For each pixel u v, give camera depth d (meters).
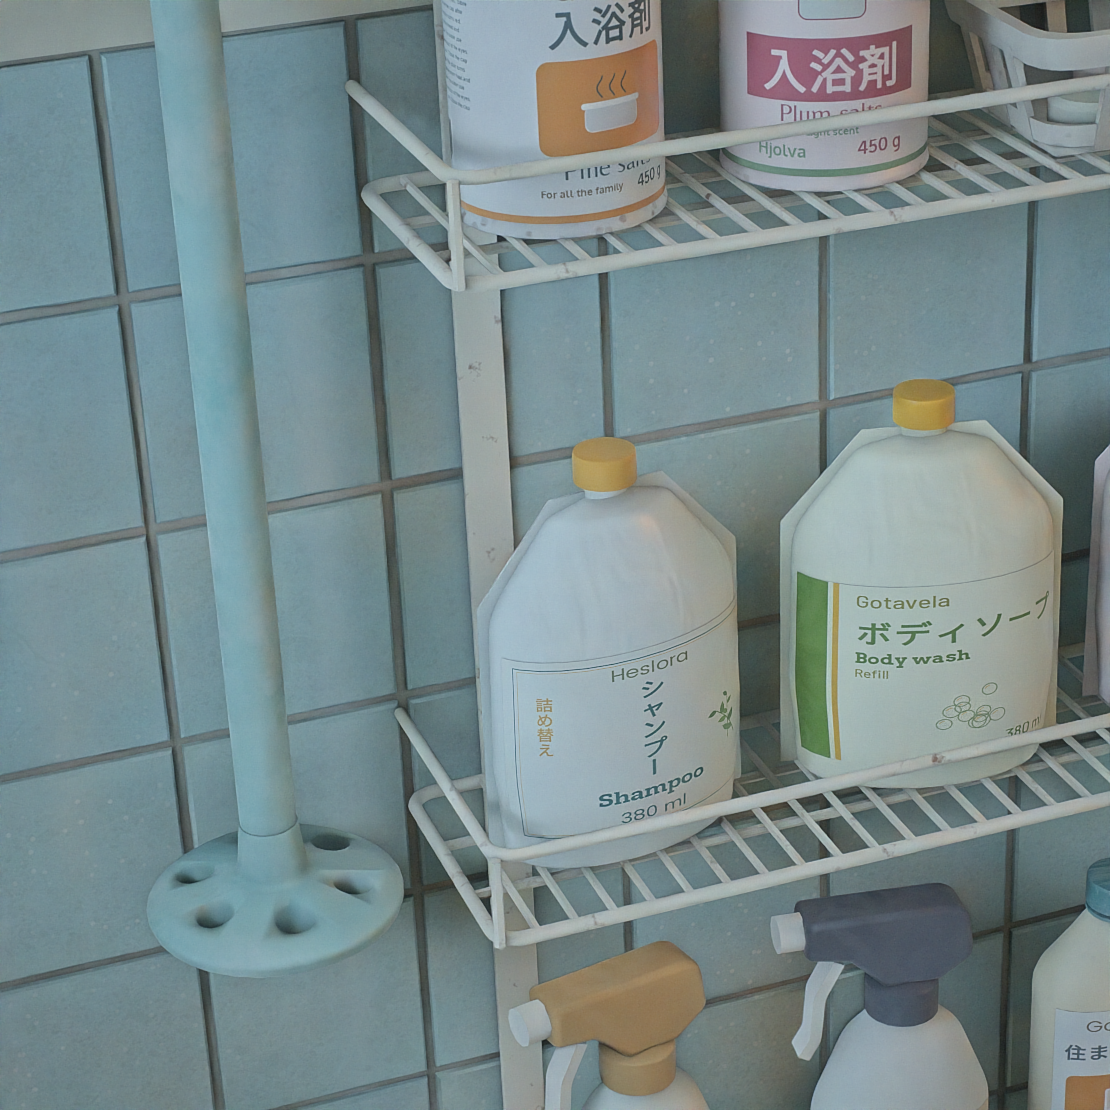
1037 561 1.239
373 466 1.229
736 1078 1.447
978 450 1.221
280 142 1.154
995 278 1.301
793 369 1.284
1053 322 1.323
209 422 1.114
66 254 1.141
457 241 1.037
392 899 1.214
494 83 1.062
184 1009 1.312
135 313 1.162
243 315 1.100
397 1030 1.359
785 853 1.398
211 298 1.089
